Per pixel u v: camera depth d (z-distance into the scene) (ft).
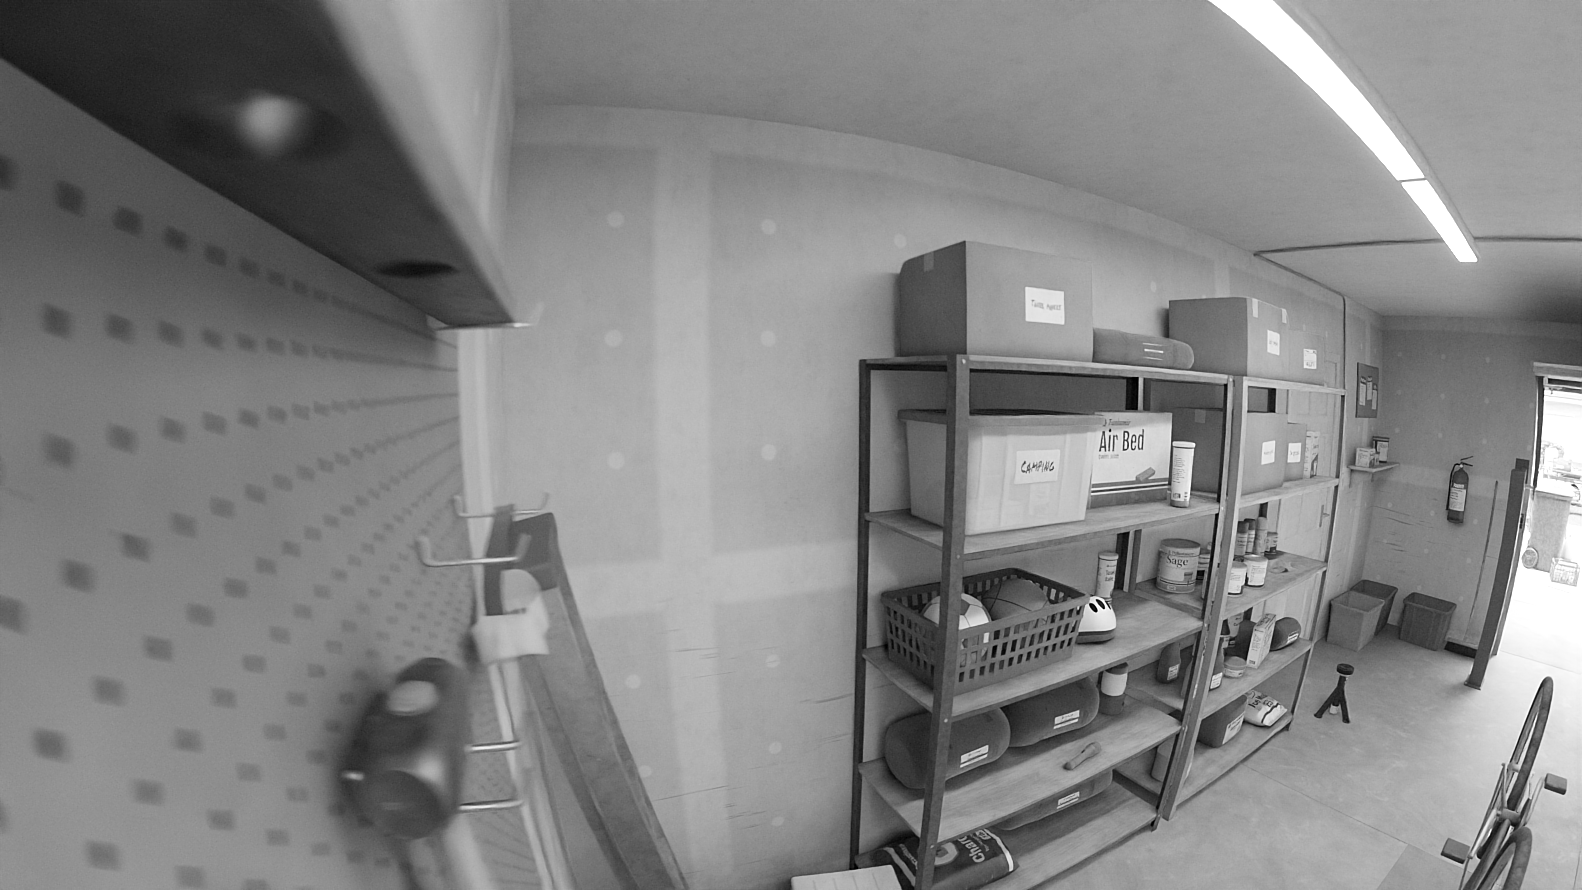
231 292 0.436
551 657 3.000
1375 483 12.315
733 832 5.877
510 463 4.633
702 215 4.977
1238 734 8.136
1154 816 6.644
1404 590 11.407
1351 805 6.035
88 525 0.221
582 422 4.829
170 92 0.165
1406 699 8.239
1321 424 10.133
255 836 0.360
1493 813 2.773
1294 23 2.224
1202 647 6.333
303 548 0.632
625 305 4.839
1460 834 4.452
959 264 4.643
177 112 0.186
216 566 0.407
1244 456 6.416
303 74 0.211
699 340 5.125
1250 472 6.540
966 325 4.635
